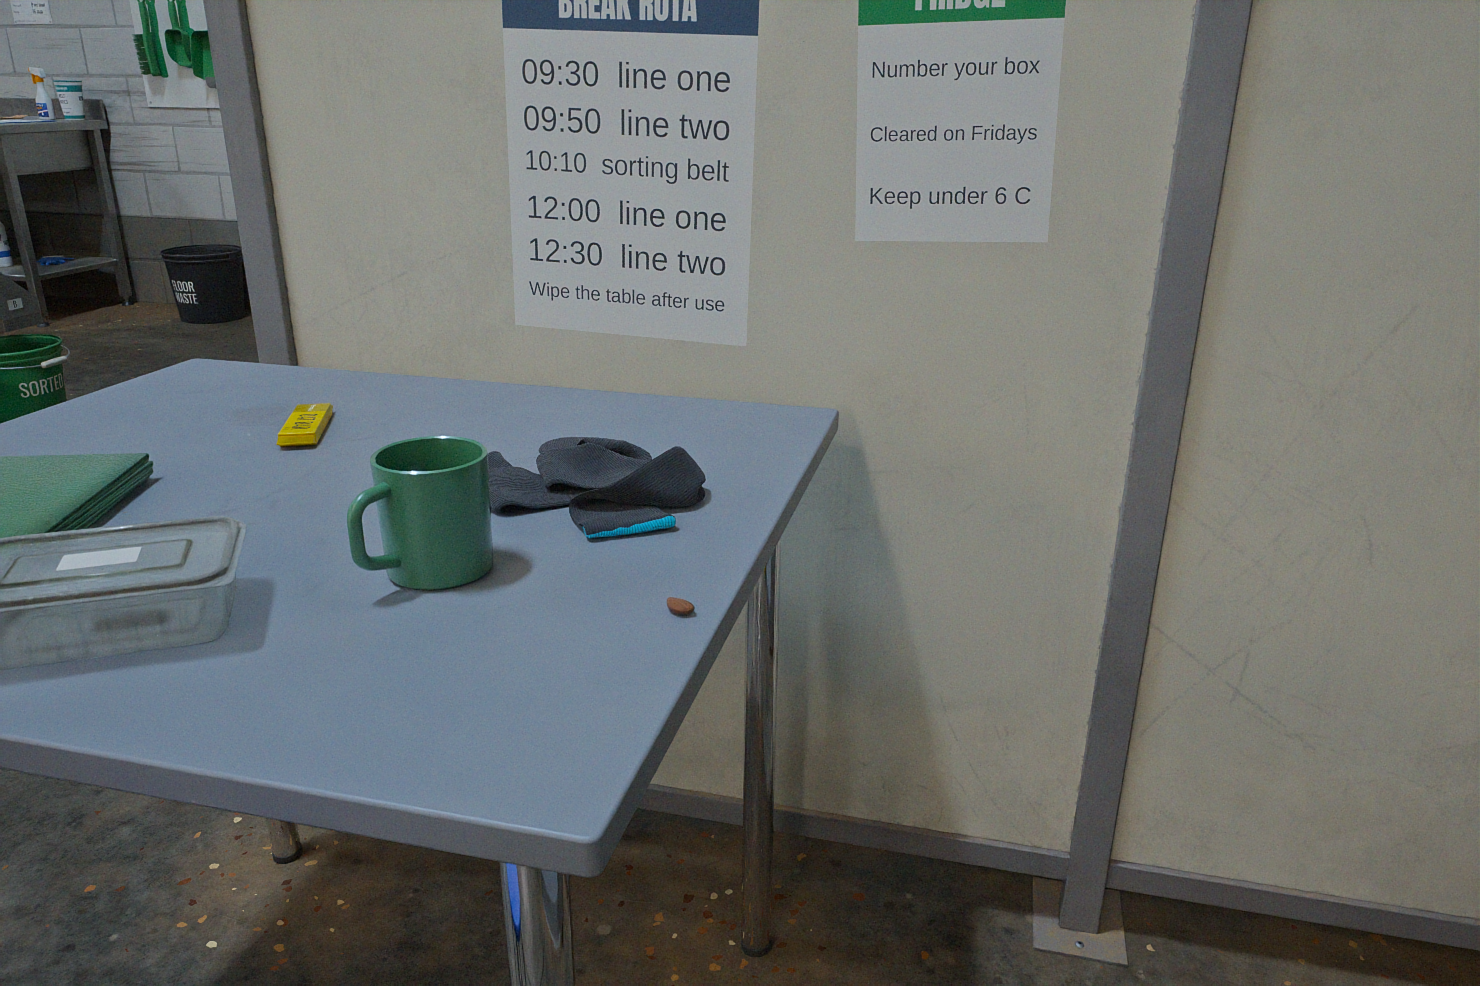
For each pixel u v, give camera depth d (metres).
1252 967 1.401
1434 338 1.108
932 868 1.571
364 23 1.265
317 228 1.374
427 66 1.265
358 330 1.412
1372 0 1.020
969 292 1.205
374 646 0.700
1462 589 1.188
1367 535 1.193
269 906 1.487
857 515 1.332
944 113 1.146
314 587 0.779
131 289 5.330
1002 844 1.441
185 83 4.856
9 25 4.983
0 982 1.359
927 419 1.268
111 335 4.670
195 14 4.728
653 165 1.241
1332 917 1.357
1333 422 1.160
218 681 0.658
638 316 1.310
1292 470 1.188
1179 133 1.087
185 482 0.975
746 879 1.371
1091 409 1.218
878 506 1.321
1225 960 1.412
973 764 1.416
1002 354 1.220
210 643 0.702
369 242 1.363
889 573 1.349
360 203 1.348
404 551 0.763
